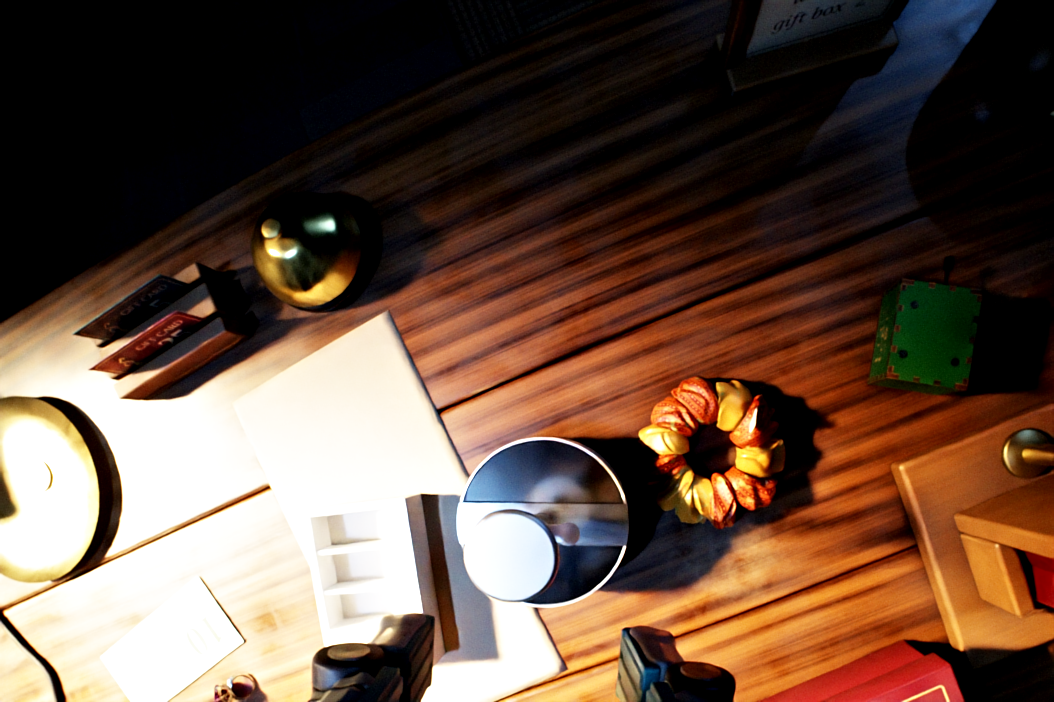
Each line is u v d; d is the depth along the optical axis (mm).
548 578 265
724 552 412
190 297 405
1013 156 369
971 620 381
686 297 400
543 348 413
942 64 369
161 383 429
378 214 417
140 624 462
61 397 455
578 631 427
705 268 397
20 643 474
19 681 484
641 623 422
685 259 398
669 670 121
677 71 388
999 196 373
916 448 393
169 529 455
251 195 425
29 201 1431
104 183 1404
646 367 407
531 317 412
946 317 345
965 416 387
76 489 457
